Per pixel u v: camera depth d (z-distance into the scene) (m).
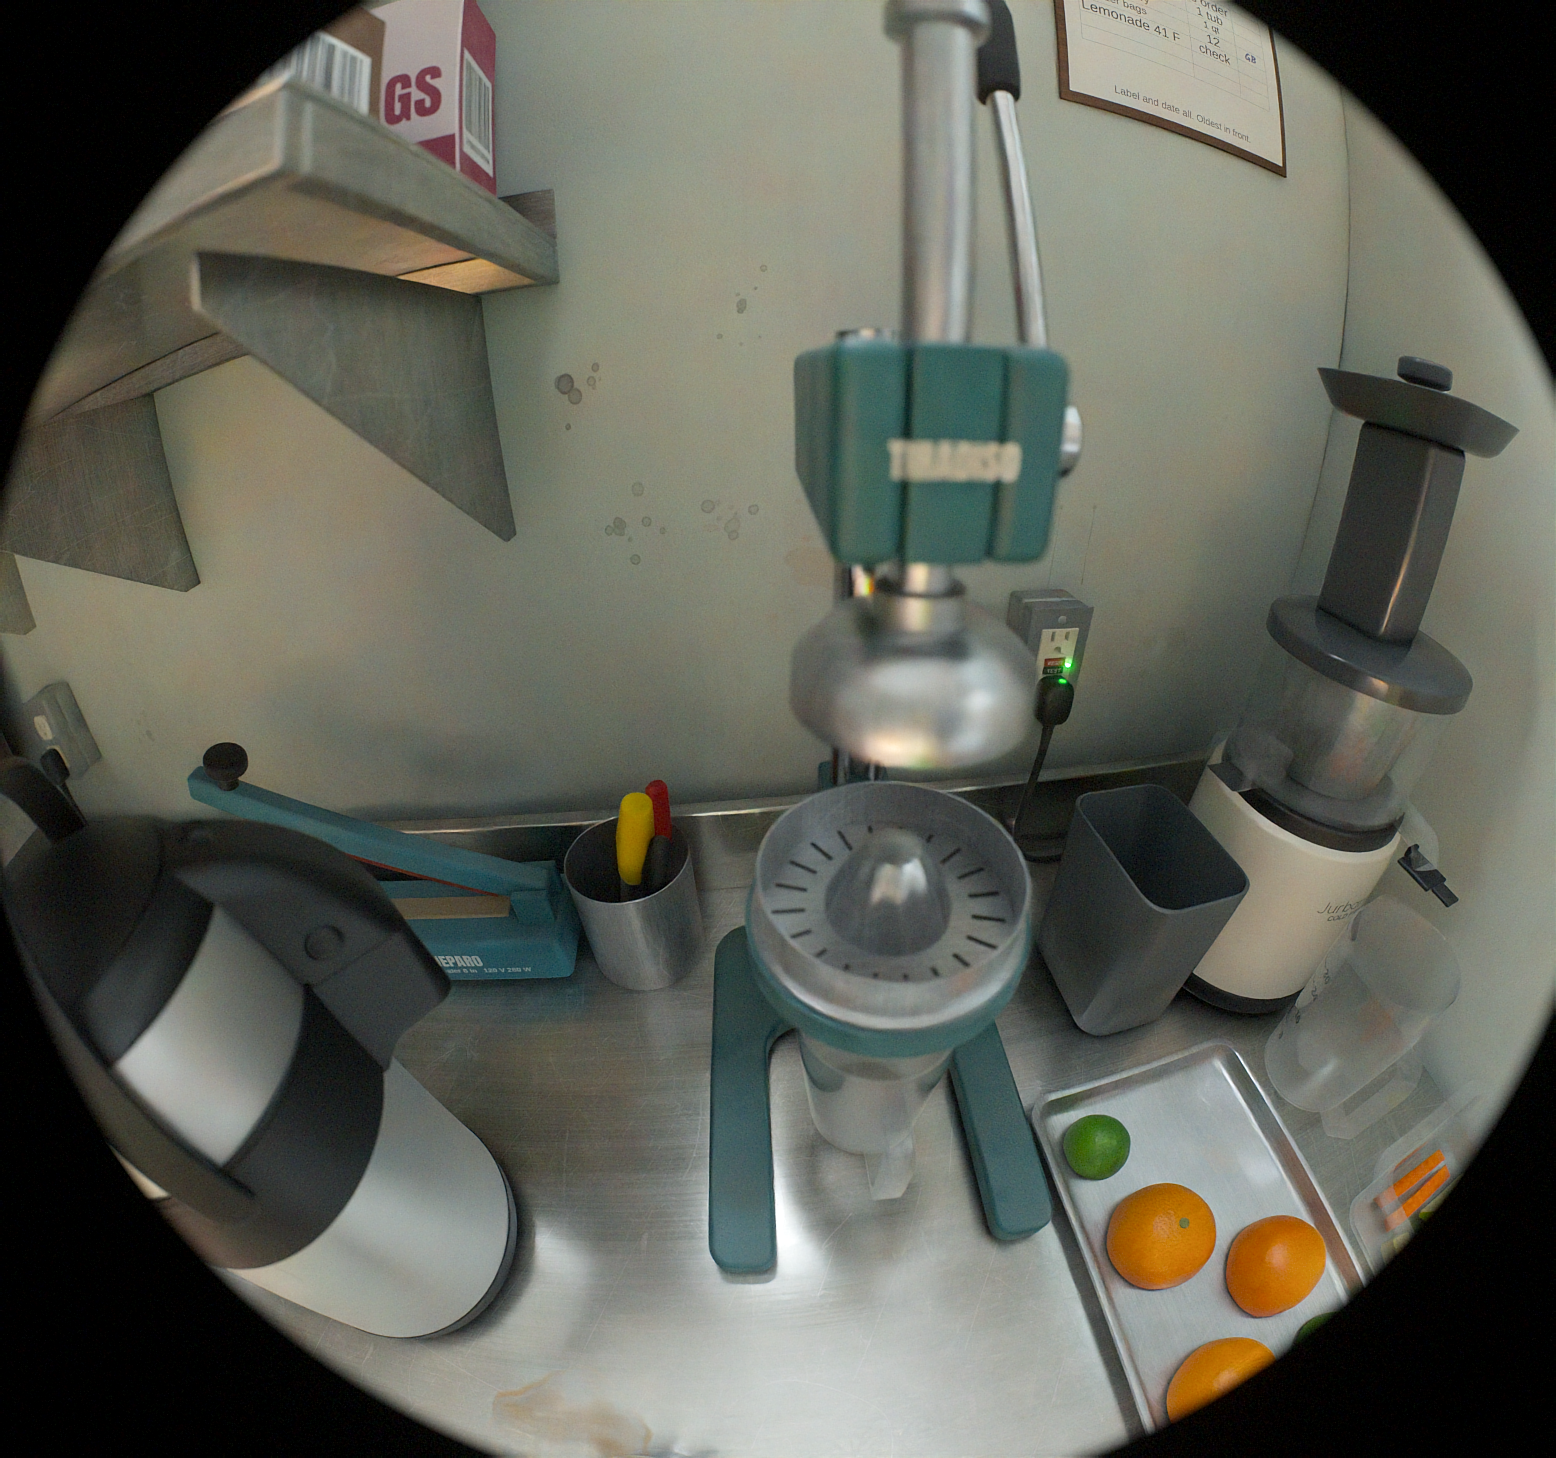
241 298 0.129
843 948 0.259
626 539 0.433
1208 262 0.362
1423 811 0.374
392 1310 0.185
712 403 0.393
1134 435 0.433
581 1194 0.326
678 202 0.322
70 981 0.097
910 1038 0.223
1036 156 0.321
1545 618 0.248
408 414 0.255
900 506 0.163
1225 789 0.398
